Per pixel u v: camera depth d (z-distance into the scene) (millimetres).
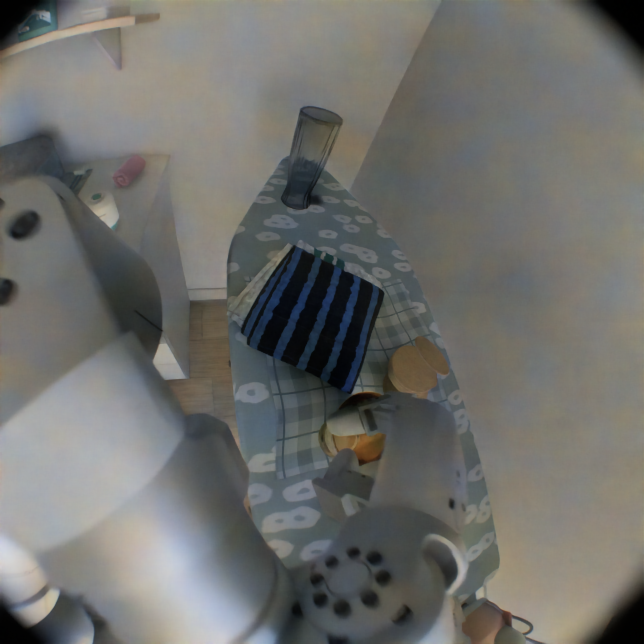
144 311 73
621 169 171
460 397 432
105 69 339
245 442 307
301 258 408
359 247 534
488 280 427
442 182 503
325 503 149
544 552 256
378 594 50
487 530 320
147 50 347
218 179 758
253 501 275
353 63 501
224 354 1229
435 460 106
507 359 395
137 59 356
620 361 209
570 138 228
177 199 778
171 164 658
